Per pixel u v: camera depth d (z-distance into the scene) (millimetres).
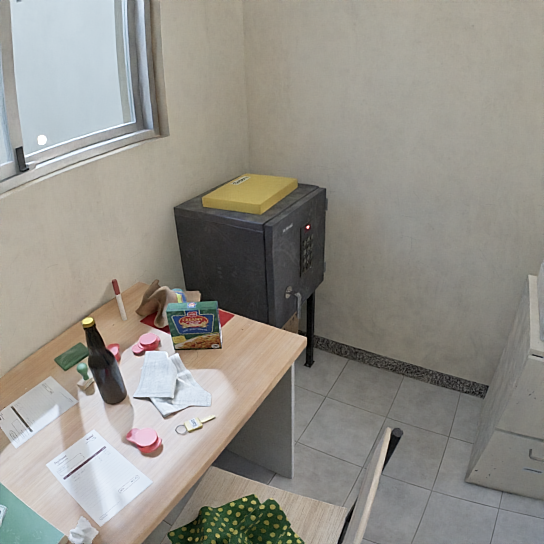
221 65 1476
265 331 1116
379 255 1709
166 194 1412
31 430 789
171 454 763
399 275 1701
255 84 1626
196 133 1466
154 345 1054
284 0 1372
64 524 591
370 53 1328
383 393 1839
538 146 1163
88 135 1158
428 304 1688
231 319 1170
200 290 1576
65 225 1067
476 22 1069
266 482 1453
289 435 1318
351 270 1818
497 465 1220
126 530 600
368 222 1666
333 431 1663
